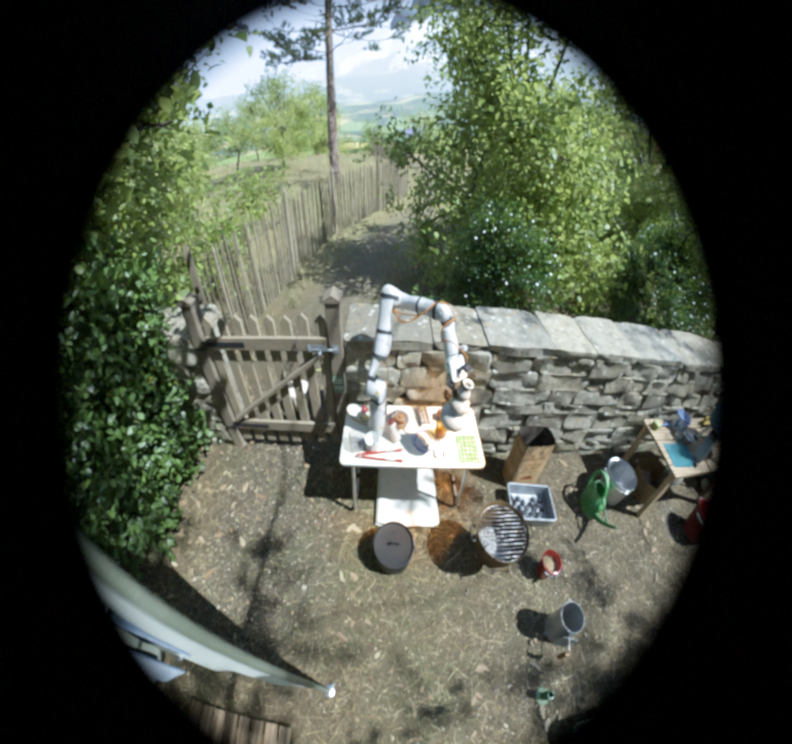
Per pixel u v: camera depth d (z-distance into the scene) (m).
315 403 2.020
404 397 2.005
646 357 1.708
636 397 1.922
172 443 1.781
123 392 1.238
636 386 1.865
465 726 1.164
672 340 1.917
